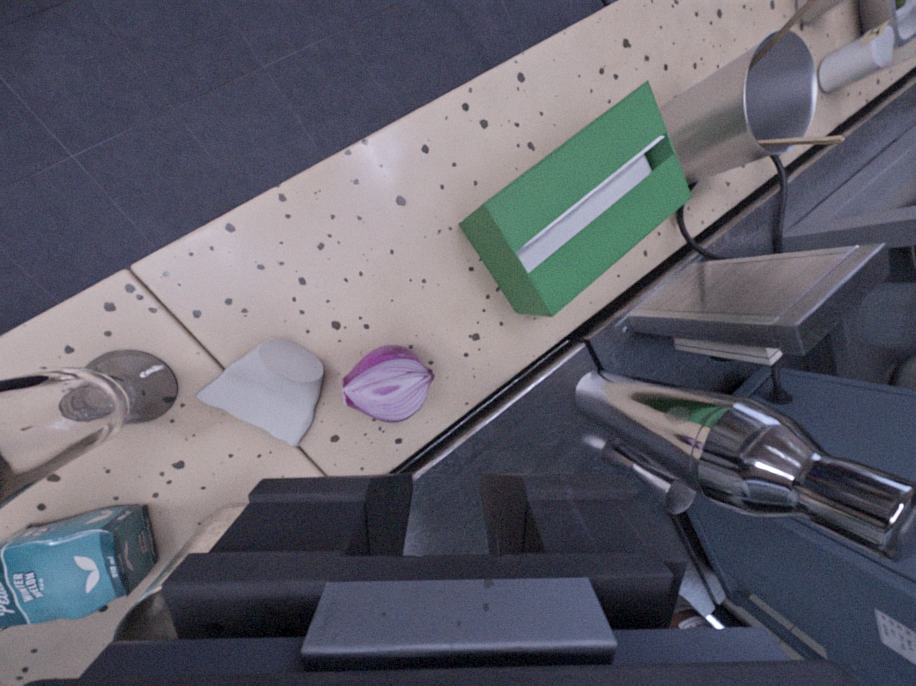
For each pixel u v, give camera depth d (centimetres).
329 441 29.5
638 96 26.2
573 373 34.6
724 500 20.3
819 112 43.5
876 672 29.0
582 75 31.8
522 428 33.6
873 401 31.9
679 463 22.3
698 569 48.6
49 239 82.2
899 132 46.6
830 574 26.4
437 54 104.4
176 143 87.2
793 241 40.4
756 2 37.2
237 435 27.0
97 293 22.7
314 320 27.5
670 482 29.4
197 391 25.6
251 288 25.7
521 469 34.4
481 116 29.3
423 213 29.0
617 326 35.2
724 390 43.1
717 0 35.5
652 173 27.9
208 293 24.8
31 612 21.6
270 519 5.8
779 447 18.4
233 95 89.5
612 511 6.1
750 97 32.3
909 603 21.6
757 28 37.9
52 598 21.6
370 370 24.3
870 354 47.2
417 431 32.1
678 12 34.1
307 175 25.7
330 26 94.1
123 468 24.8
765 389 39.4
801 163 43.7
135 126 84.1
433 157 28.5
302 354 26.5
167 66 84.2
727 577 44.6
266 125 92.9
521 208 24.5
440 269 30.3
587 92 32.2
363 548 6.3
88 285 86.0
